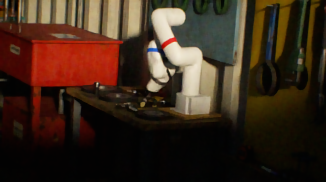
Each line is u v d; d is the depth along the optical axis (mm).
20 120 4974
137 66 4885
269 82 3660
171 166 4508
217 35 4020
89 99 4250
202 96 3970
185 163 4420
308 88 3427
